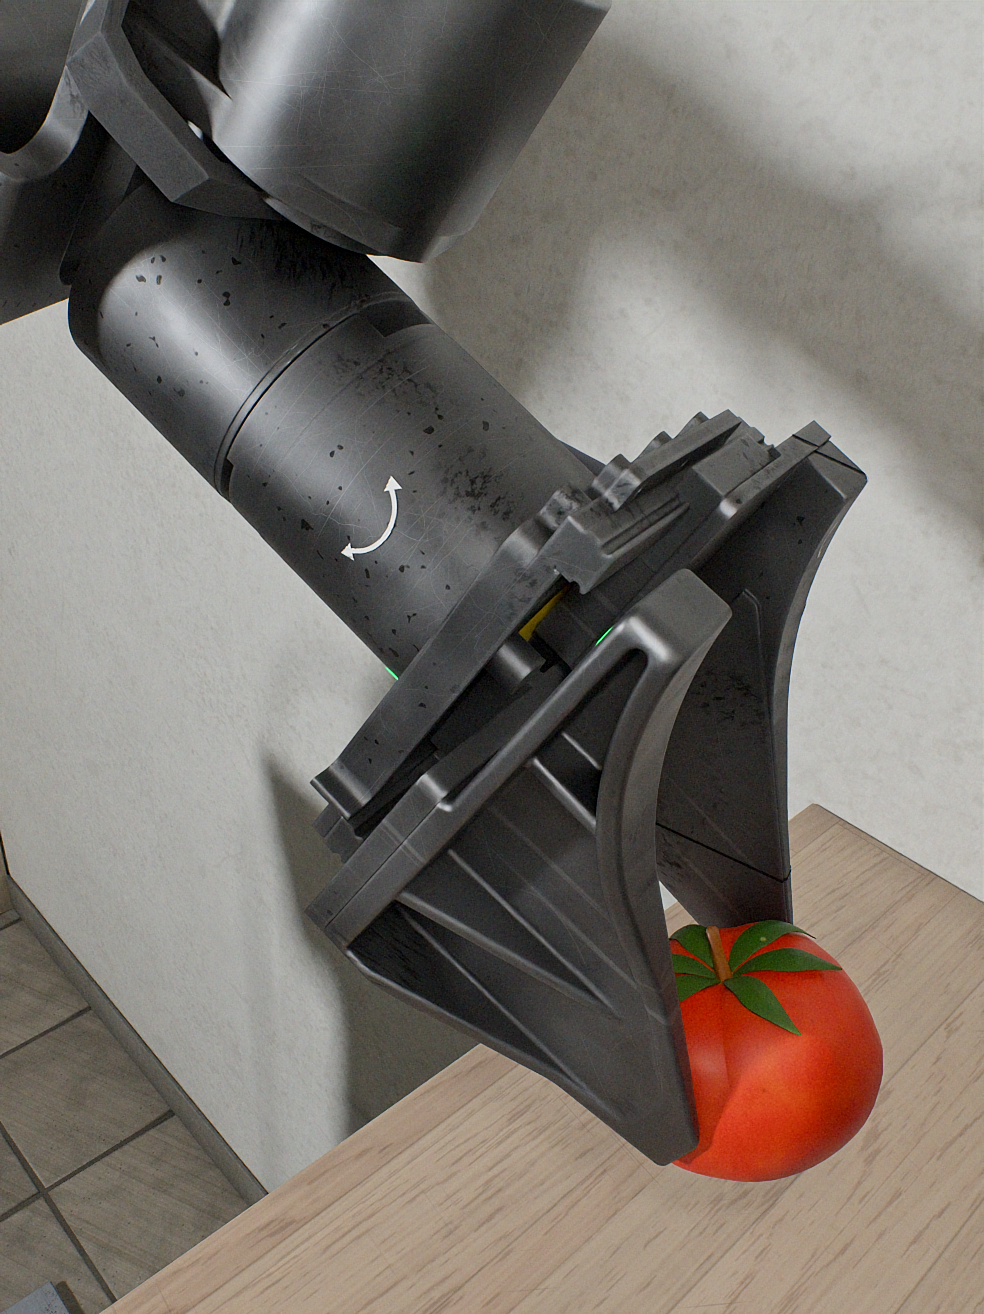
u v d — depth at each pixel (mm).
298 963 963
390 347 216
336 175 194
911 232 384
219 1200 1283
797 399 437
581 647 225
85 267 222
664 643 159
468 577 207
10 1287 1184
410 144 191
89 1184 1288
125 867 1216
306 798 851
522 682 209
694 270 452
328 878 868
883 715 456
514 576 187
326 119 188
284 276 216
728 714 255
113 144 226
